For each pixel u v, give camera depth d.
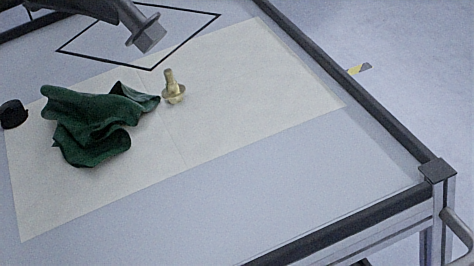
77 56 0.918
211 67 0.860
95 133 0.720
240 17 0.959
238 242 0.630
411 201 0.645
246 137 0.745
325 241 0.613
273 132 0.749
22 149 0.761
